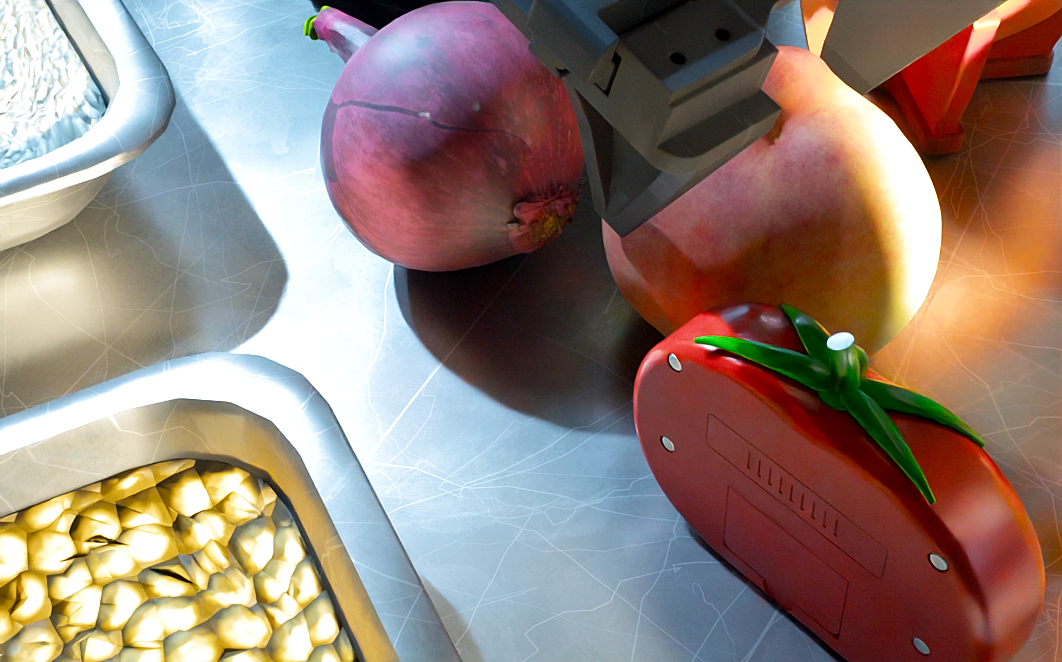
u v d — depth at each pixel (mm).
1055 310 425
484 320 429
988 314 425
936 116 460
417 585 324
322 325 430
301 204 463
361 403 410
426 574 374
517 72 397
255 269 445
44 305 438
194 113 492
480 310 432
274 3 529
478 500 388
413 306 433
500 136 393
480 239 405
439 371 417
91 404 360
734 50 293
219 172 473
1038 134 473
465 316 430
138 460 366
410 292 437
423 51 395
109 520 359
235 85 501
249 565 356
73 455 357
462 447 399
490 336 425
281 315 433
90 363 423
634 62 288
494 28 401
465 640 362
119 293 440
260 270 445
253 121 489
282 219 459
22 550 357
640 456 396
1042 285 431
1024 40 483
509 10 310
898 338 420
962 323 423
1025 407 403
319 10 526
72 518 358
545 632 362
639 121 294
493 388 412
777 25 513
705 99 293
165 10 528
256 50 513
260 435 357
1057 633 359
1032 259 438
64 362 424
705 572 372
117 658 340
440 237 403
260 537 357
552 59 292
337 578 334
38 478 356
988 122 477
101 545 355
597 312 430
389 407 409
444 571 374
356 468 345
